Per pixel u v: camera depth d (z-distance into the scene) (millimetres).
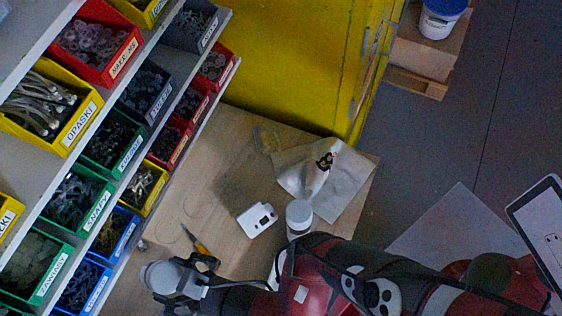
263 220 1202
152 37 671
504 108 2331
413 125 2298
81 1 504
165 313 791
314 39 980
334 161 1274
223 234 1187
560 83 2395
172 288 799
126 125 773
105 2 615
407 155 2221
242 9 988
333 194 1221
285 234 1183
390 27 1560
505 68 2448
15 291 650
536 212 671
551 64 2455
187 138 942
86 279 811
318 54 1021
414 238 1138
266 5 945
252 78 1230
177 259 852
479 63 2468
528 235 710
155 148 926
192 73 841
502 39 2542
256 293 738
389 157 2218
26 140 583
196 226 1199
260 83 1236
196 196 1238
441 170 2179
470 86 2399
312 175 1162
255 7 965
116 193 730
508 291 714
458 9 1922
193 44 828
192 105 973
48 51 596
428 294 466
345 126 1258
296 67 1100
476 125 2289
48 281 649
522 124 2285
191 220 1207
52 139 564
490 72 2438
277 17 965
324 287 685
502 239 1130
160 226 1202
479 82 2410
